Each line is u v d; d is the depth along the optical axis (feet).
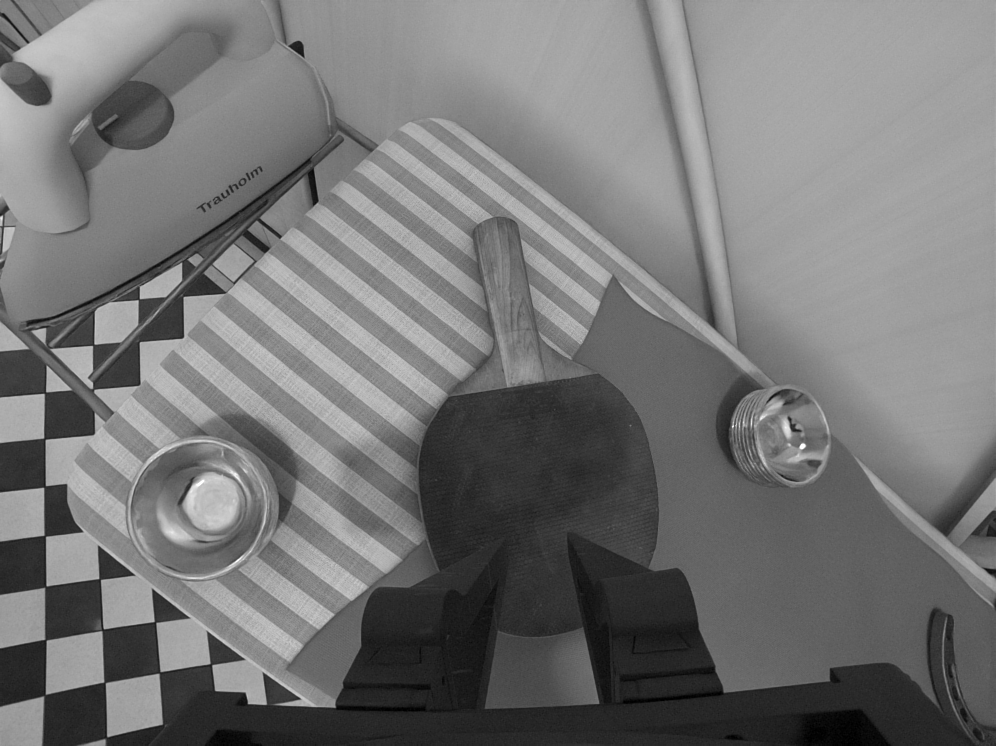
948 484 1.265
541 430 1.009
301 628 0.861
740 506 1.139
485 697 0.442
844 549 1.188
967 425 1.070
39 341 0.907
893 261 0.887
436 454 0.950
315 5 1.277
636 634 0.336
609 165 1.160
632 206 1.223
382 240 1.077
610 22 0.865
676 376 1.175
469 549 0.927
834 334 1.128
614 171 1.165
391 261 1.071
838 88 0.720
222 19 0.773
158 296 3.570
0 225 3.384
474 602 0.441
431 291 1.077
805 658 1.090
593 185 1.246
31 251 0.774
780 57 0.738
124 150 0.789
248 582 0.857
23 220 0.736
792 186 0.907
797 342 1.230
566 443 1.016
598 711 0.277
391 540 0.939
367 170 1.107
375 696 0.304
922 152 0.714
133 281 0.952
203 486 0.812
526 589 0.935
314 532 0.908
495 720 0.279
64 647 2.902
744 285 1.196
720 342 1.234
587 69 0.979
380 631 0.356
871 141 0.750
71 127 0.676
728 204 1.038
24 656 2.841
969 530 1.300
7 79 0.583
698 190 1.017
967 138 0.664
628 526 1.011
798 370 1.309
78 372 3.302
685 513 1.099
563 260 1.175
